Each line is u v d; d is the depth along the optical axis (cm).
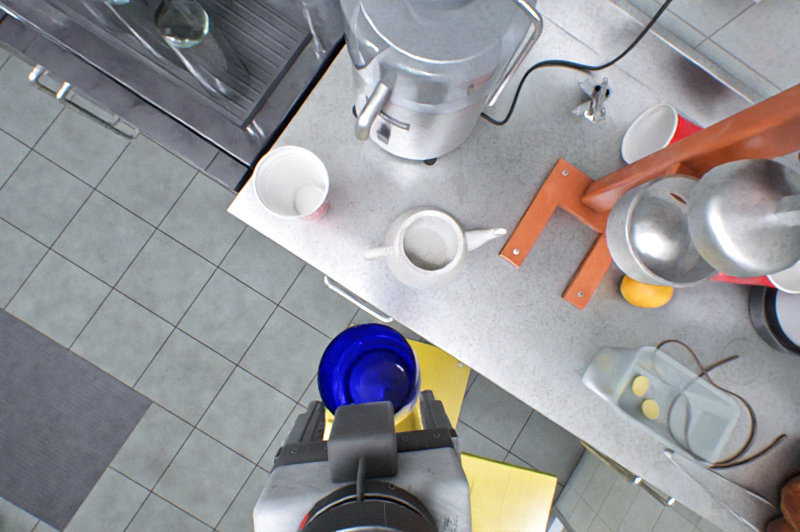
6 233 132.7
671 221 33.2
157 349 134.9
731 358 56.7
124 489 131.6
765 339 57.1
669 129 55.7
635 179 42.6
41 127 135.5
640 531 108.5
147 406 133.4
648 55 53.3
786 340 55.3
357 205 53.6
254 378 137.2
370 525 11.3
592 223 54.9
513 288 54.9
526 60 56.9
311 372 139.0
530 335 54.7
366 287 53.1
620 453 54.9
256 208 52.4
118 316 134.4
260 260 139.5
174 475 133.2
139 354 134.3
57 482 129.4
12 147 134.3
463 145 55.3
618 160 57.3
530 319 54.8
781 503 56.0
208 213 138.9
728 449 56.3
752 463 56.6
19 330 130.7
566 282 55.6
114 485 131.4
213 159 52.9
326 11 54.7
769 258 24.6
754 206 24.2
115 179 136.7
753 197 24.4
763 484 56.5
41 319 132.2
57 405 130.6
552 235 55.8
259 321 138.4
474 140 55.5
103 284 134.5
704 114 56.6
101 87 52.0
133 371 133.8
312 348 139.5
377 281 53.2
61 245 134.0
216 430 135.1
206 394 135.5
